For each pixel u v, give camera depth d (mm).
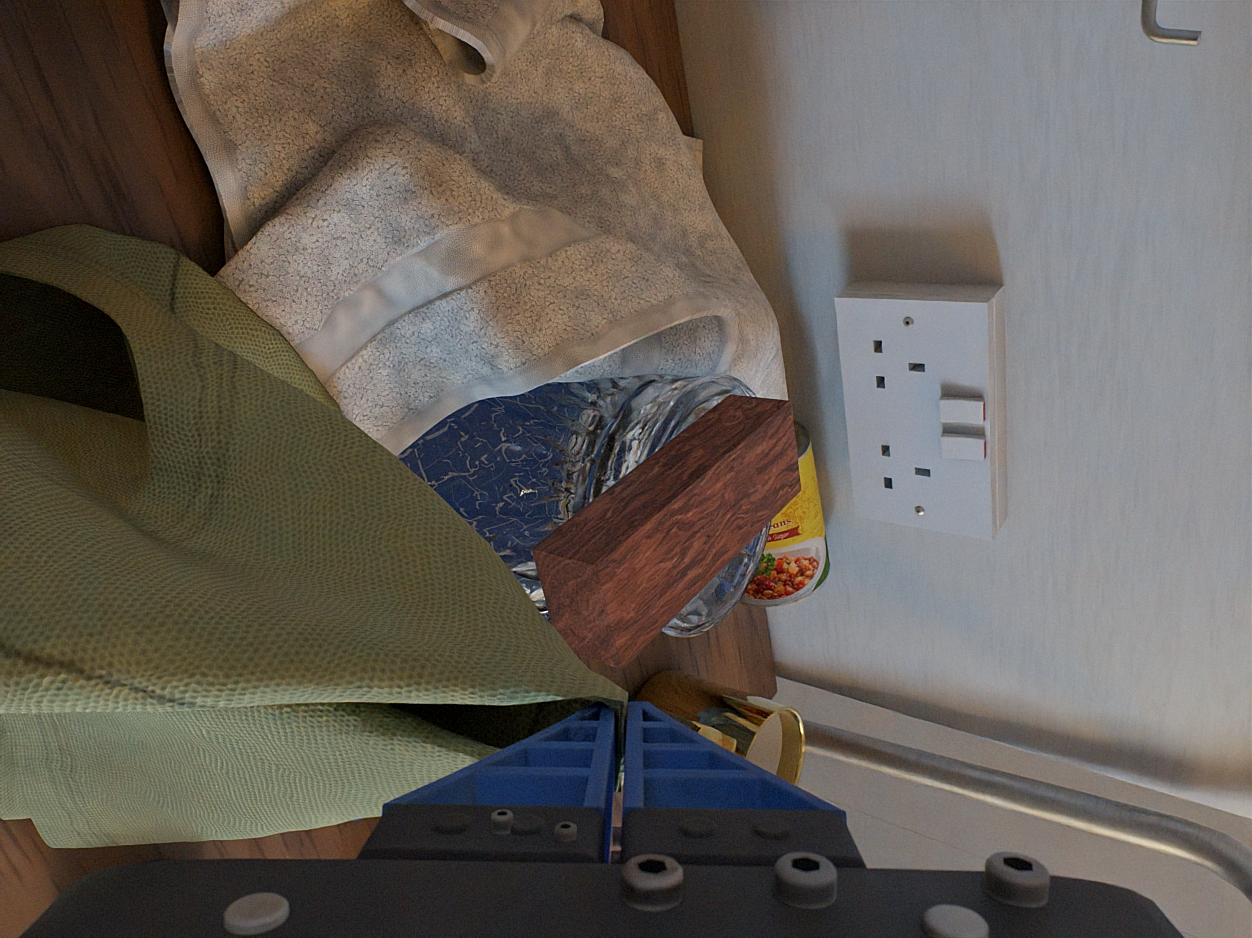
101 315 325
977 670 648
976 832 1320
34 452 221
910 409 553
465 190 355
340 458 228
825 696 1373
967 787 651
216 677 167
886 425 567
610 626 321
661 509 335
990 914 90
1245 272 445
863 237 551
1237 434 480
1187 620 542
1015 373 534
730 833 113
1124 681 584
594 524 334
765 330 492
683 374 430
